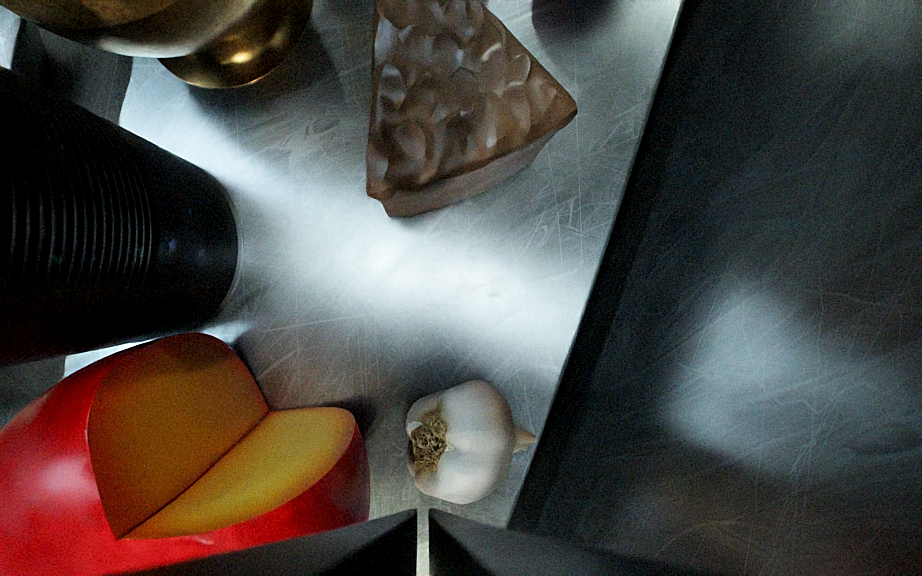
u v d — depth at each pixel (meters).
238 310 0.220
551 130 0.144
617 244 0.289
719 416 0.147
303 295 0.218
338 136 0.206
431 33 0.137
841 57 0.132
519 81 0.138
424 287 0.215
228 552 0.051
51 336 0.120
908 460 0.085
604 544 0.195
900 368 0.091
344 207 0.211
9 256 0.092
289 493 0.129
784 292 0.133
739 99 0.187
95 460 0.109
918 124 0.101
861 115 0.119
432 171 0.146
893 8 0.116
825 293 0.117
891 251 0.101
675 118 0.249
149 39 0.133
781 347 0.128
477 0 0.135
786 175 0.145
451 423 0.177
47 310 0.111
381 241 0.213
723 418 0.145
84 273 0.117
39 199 0.098
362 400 0.225
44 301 0.108
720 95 0.204
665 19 0.192
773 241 0.144
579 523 0.226
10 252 0.092
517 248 0.211
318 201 0.211
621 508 0.191
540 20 0.195
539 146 0.165
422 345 0.219
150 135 0.209
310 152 0.208
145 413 0.135
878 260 0.104
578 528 0.225
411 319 0.218
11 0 0.113
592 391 0.262
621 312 0.254
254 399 0.214
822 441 0.106
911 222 0.097
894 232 0.101
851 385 0.102
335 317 0.219
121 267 0.131
